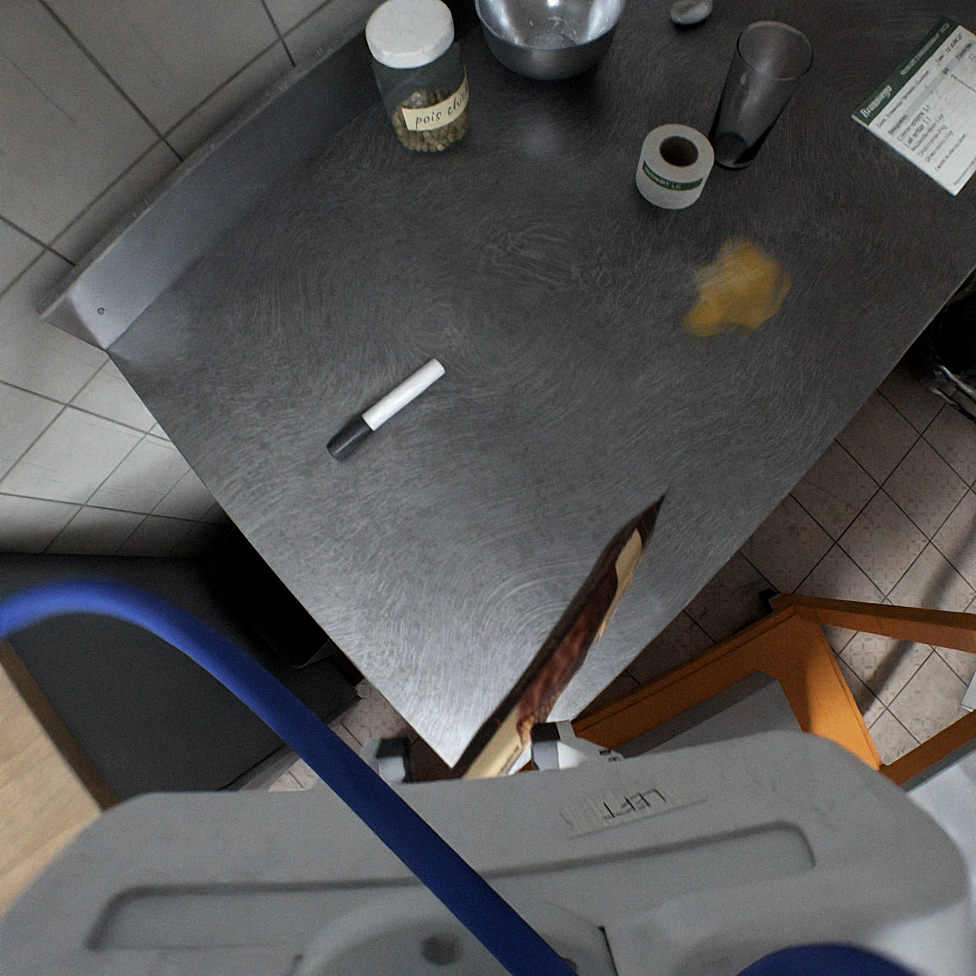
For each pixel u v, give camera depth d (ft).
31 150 1.198
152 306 1.759
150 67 1.259
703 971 0.214
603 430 1.613
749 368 1.614
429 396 1.655
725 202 1.691
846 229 1.659
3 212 1.249
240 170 1.627
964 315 3.877
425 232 1.729
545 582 1.567
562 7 1.773
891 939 0.218
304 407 1.673
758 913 0.224
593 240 1.694
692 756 0.431
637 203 1.705
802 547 4.396
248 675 0.230
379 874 0.323
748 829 0.331
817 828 0.315
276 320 1.719
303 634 3.882
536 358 1.652
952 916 0.224
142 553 3.054
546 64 1.617
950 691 4.155
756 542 4.424
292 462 1.652
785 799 0.352
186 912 0.297
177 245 1.662
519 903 0.248
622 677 4.347
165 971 0.246
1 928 0.277
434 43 1.343
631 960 0.236
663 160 1.559
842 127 1.712
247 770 2.449
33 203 1.289
